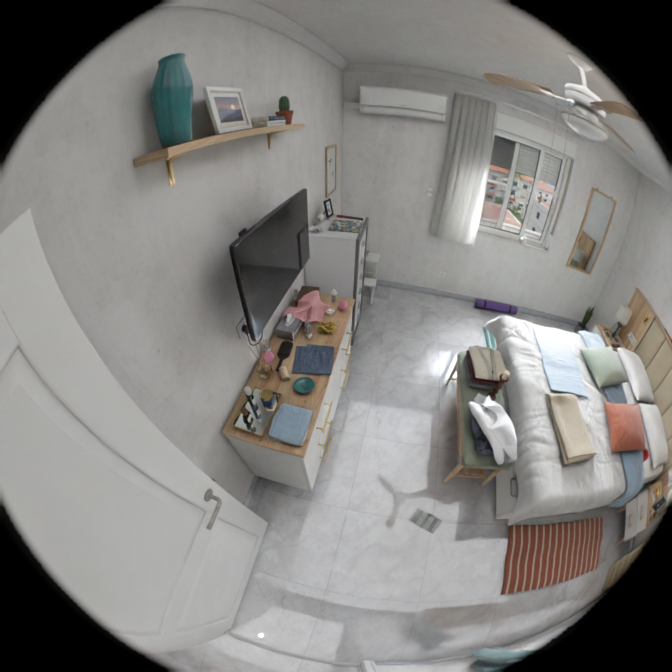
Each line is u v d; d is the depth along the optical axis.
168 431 0.871
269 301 1.161
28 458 0.205
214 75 0.629
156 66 0.387
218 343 1.162
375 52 1.389
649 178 1.134
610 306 2.440
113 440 0.433
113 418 0.436
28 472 0.195
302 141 1.560
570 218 2.264
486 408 1.634
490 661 0.372
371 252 3.351
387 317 3.159
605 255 2.321
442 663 0.635
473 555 1.348
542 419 1.430
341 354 1.908
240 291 0.932
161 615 0.431
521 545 1.310
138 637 0.235
